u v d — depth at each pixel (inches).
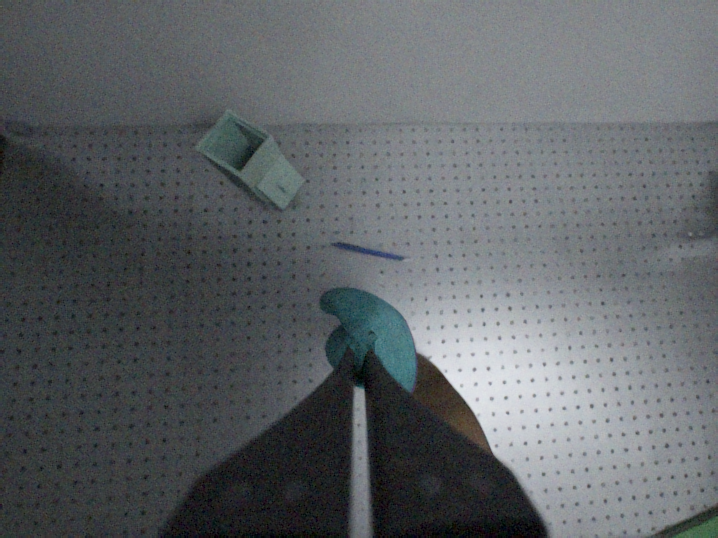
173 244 16.55
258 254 16.78
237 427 15.37
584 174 18.90
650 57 14.22
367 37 12.40
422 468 2.20
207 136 13.61
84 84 14.10
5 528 14.04
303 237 17.09
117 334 15.66
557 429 16.42
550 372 16.87
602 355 17.21
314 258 16.95
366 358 4.23
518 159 18.75
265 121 17.63
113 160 17.04
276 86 14.88
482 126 18.94
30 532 14.08
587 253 18.11
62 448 14.86
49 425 14.81
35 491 14.35
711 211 19.11
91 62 12.90
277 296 16.50
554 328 17.27
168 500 14.67
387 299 16.88
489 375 16.62
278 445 2.36
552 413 16.53
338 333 11.27
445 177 18.24
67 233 16.26
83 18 10.98
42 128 17.04
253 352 15.97
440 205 17.94
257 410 15.55
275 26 11.70
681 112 18.83
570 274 17.83
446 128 18.75
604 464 16.30
